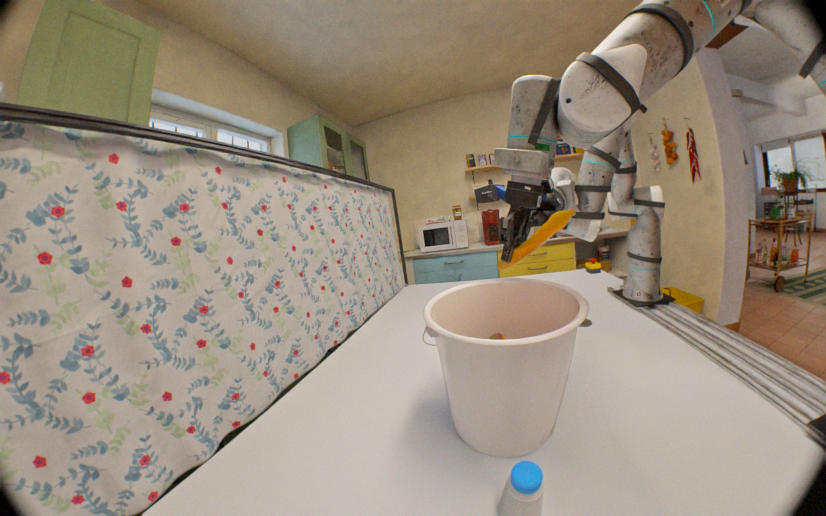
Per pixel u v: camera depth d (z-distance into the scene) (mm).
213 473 262
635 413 273
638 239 612
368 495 256
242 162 513
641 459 192
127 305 242
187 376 325
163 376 272
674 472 147
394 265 1478
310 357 666
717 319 927
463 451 321
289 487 263
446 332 288
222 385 389
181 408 283
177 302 341
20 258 99
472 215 2381
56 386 115
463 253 1968
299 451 344
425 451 334
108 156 217
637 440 224
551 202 498
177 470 237
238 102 1148
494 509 207
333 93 1874
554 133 339
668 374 314
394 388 534
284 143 1566
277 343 568
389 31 1228
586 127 226
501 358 253
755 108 1876
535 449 284
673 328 421
